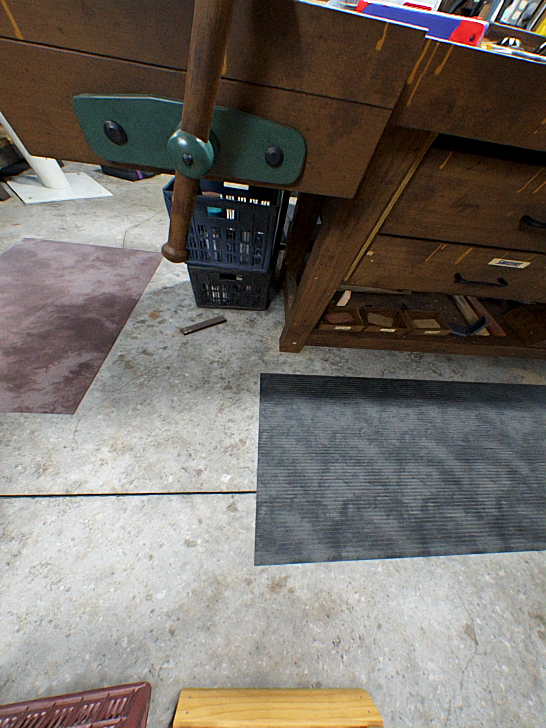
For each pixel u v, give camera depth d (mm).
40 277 1111
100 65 213
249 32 197
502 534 705
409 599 594
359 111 242
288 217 1156
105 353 908
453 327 1013
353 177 298
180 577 567
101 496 642
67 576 545
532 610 611
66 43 202
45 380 815
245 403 859
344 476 749
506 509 750
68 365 859
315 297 679
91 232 1390
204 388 874
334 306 953
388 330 931
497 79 258
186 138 216
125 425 761
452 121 290
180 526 625
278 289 1286
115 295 1101
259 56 209
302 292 674
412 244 508
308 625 546
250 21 192
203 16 159
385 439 840
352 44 203
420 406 944
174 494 667
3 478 639
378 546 651
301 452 776
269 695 464
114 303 1070
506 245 510
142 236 1432
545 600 627
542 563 676
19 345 883
